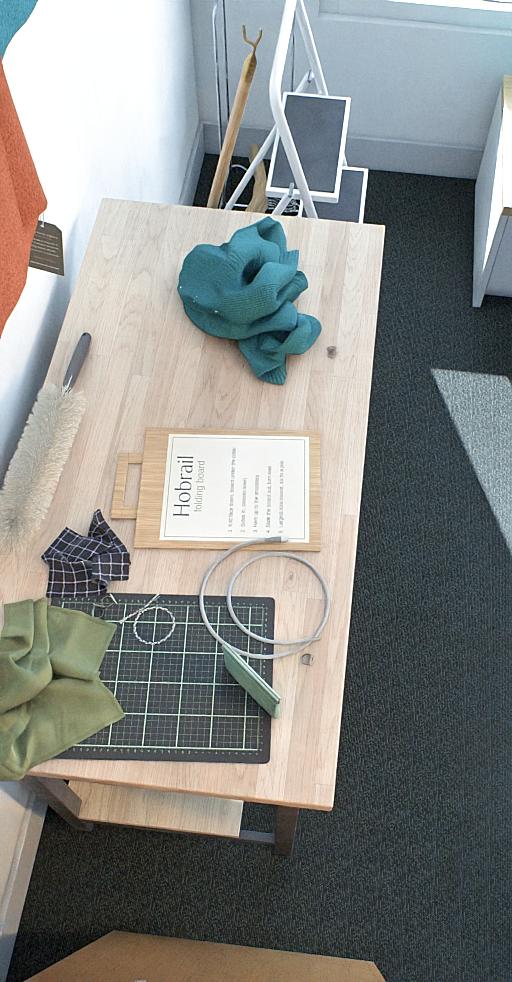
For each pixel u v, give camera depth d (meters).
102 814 1.978
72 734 1.353
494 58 2.876
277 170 2.277
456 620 2.428
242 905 2.069
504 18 2.789
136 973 1.524
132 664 1.411
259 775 1.335
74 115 1.834
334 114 2.388
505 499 2.618
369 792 2.200
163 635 1.435
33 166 0.977
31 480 1.490
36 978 1.383
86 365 1.698
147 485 1.568
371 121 3.129
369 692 2.324
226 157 1.930
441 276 3.039
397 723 2.286
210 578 1.489
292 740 1.361
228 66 3.005
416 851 2.136
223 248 1.759
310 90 3.049
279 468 1.591
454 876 2.111
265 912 2.063
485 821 2.174
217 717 1.373
